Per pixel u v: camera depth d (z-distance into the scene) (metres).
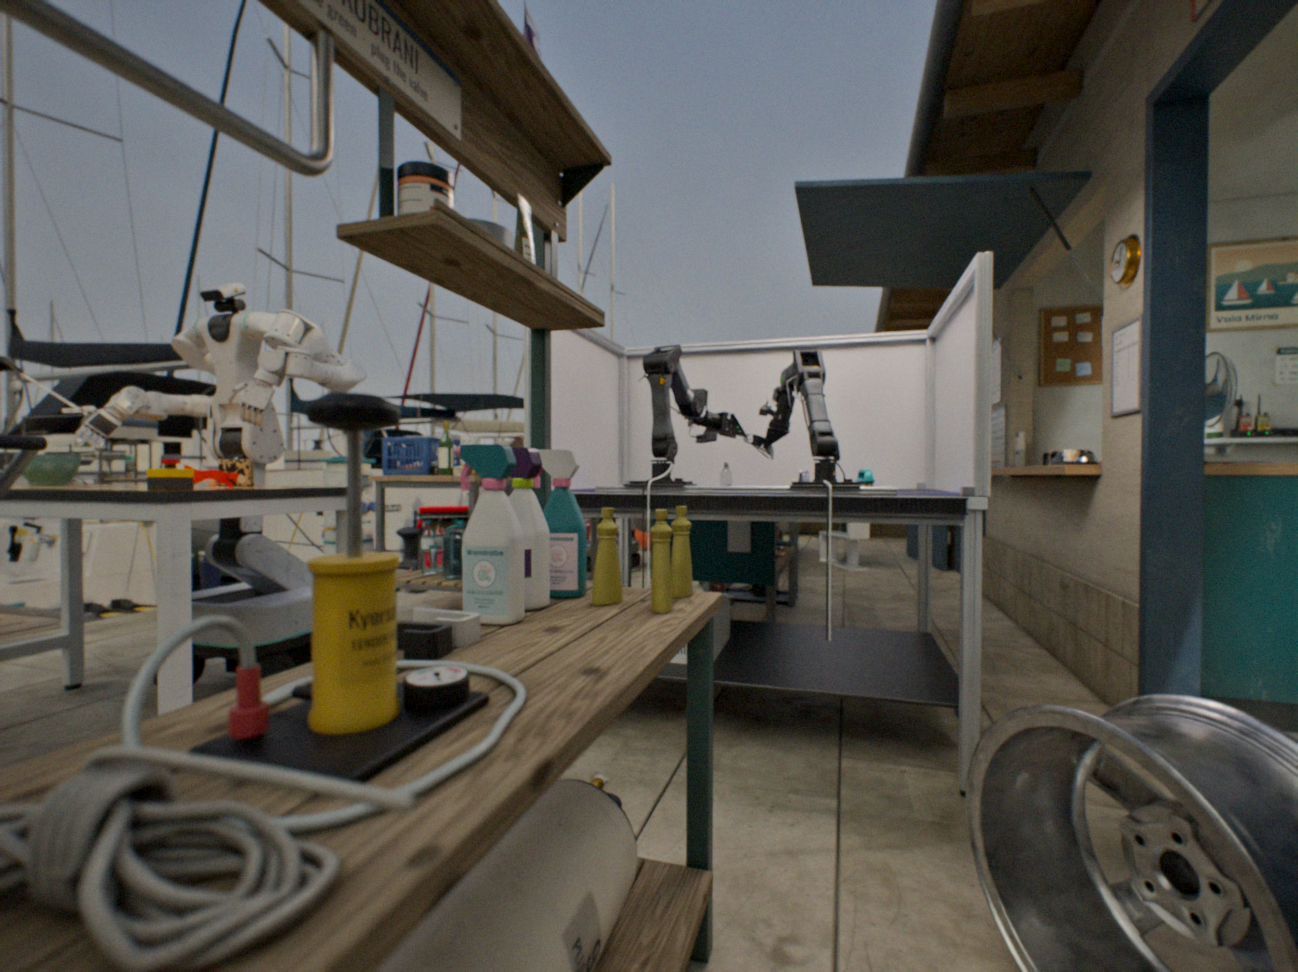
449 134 0.826
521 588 0.876
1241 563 2.032
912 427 2.434
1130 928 1.029
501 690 0.600
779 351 2.573
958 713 1.635
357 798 0.296
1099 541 2.375
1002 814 1.100
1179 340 1.917
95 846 0.288
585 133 1.031
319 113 0.622
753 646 2.180
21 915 0.293
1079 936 1.024
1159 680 1.944
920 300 5.760
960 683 1.615
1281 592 2.002
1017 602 3.423
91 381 8.542
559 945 0.667
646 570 5.386
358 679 0.478
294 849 0.314
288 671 0.657
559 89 0.930
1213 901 0.860
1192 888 0.919
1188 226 1.906
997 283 3.621
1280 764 0.837
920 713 2.162
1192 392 1.909
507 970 0.602
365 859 0.336
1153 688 1.949
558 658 0.705
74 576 2.378
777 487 1.713
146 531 5.482
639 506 1.784
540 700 0.574
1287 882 0.706
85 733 1.981
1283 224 3.494
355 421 0.474
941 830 1.448
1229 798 0.770
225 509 1.580
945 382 2.158
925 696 1.690
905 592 4.396
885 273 3.644
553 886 0.713
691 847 1.055
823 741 1.933
